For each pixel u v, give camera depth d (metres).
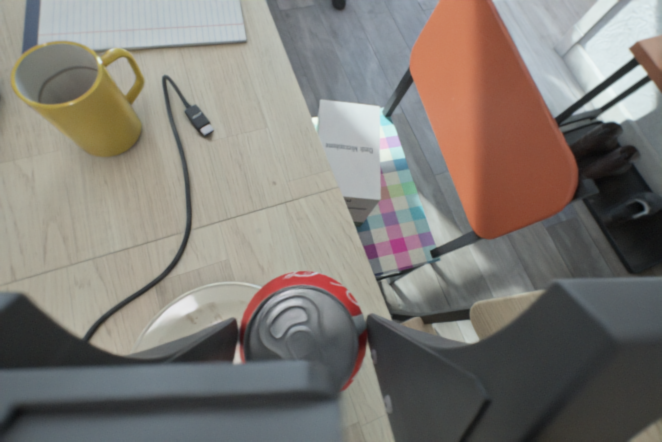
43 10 0.435
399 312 0.846
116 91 0.340
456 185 0.577
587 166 1.322
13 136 0.381
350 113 0.601
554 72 1.555
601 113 1.438
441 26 0.551
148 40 0.440
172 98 0.422
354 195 0.549
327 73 1.394
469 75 0.510
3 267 0.336
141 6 0.457
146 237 0.363
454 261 1.189
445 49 0.551
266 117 0.430
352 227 0.395
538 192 0.429
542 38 1.621
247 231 0.378
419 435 0.091
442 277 1.165
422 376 0.087
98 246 0.354
